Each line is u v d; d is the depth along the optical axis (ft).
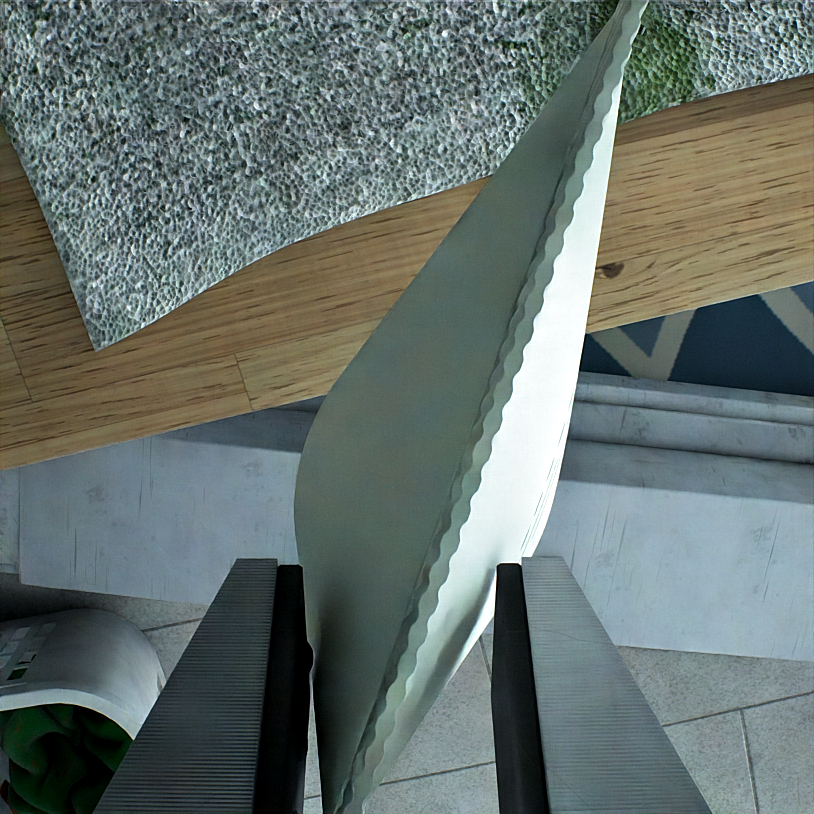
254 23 1.567
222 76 1.591
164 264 1.675
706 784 6.075
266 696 0.336
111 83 1.593
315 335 1.727
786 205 1.654
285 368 1.745
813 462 4.913
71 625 5.567
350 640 0.338
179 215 1.654
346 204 1.641
